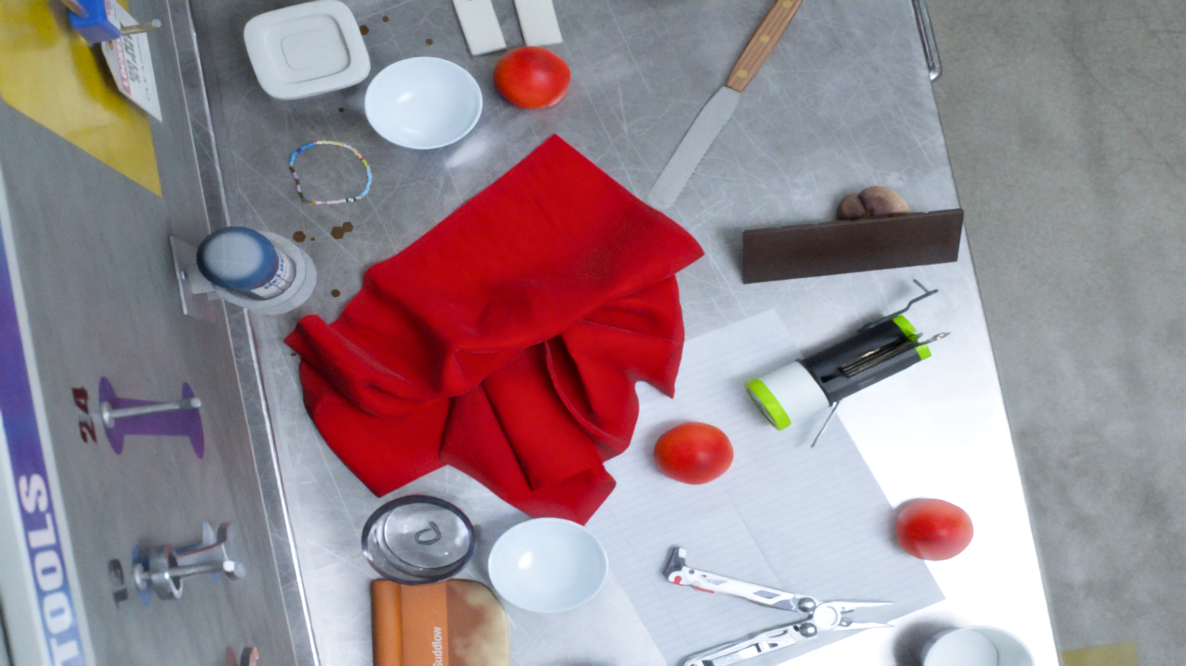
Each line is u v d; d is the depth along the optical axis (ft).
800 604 4.862
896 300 4.974
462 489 4.936
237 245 3.787
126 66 3.712
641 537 4.924
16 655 2.500
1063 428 7.833
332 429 4.890
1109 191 7.907
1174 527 7.803
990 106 7.933
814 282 4.977
